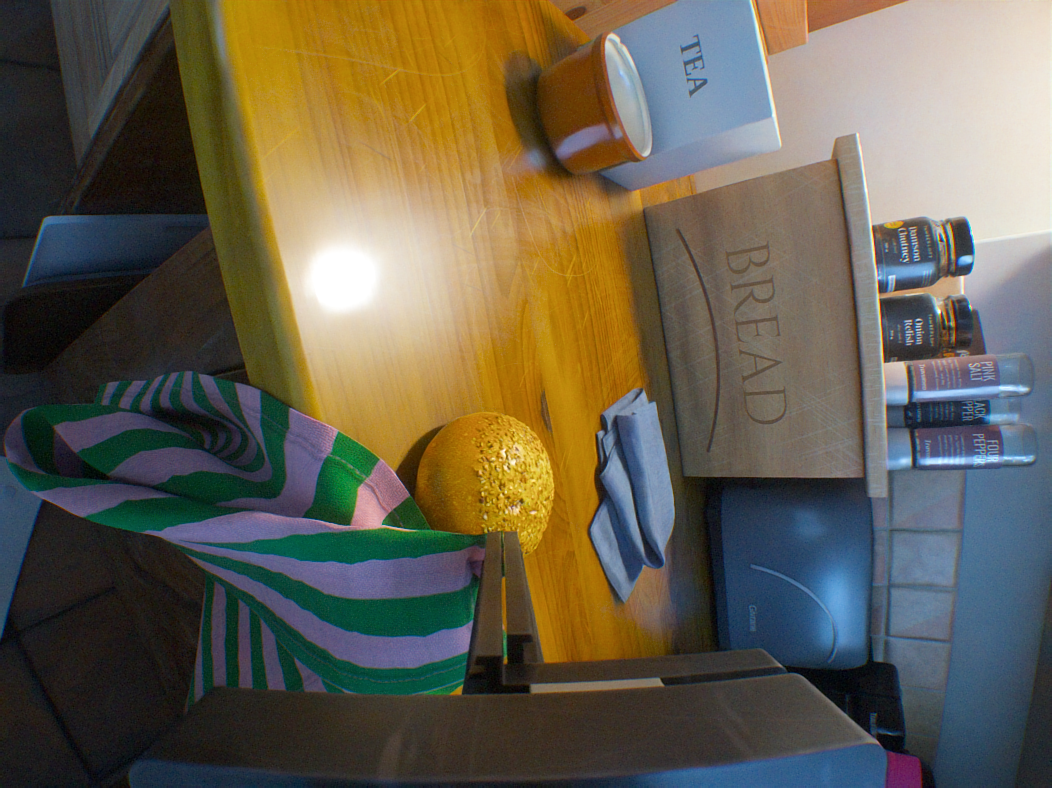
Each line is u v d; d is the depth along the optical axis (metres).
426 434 0.197
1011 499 0.538
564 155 0.304
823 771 0.051
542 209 0.292
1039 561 0.530
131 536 0.535
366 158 0.179
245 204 0.143
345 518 0.159
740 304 0.438
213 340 0.256
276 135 0.147
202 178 0.155
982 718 0.605
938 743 0.650
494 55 0.260
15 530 0.619
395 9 0.195
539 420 0.271
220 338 0.251
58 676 0.646
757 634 0.568
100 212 0.405
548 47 0.319
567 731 0.059
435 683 0.169
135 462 0.180
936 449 0.381
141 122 0.284
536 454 0.201
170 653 0.614
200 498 0.171
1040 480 0.514
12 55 0.626
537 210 0.287
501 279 0.250
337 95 0.168
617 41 0.287
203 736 0.056
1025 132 0.467
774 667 0.077
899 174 0.558
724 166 0.679
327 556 0.160
